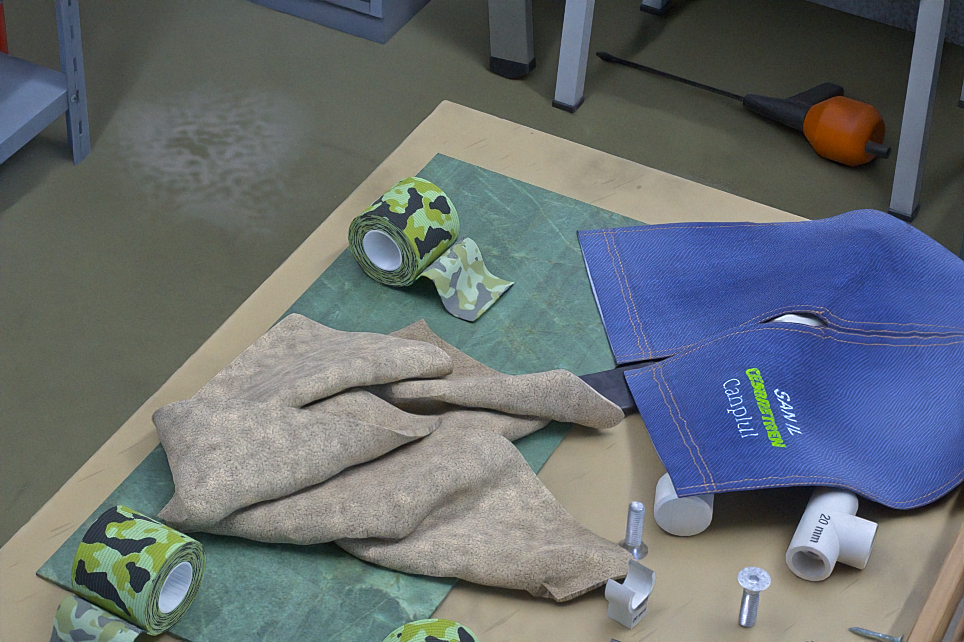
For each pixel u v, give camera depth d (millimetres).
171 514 1277
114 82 3168
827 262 1470
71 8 2874
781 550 1305
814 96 3140
